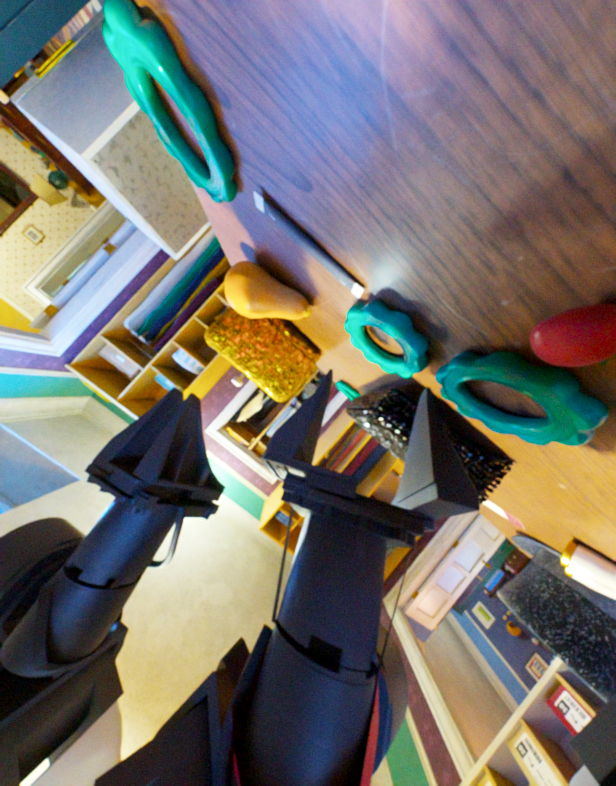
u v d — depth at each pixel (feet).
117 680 0.560
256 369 1.184
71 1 2.173
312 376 13.188
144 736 3.404
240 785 0.259
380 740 0.351
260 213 0.580
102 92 2.504
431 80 0.203
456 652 13.575
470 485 0.354
